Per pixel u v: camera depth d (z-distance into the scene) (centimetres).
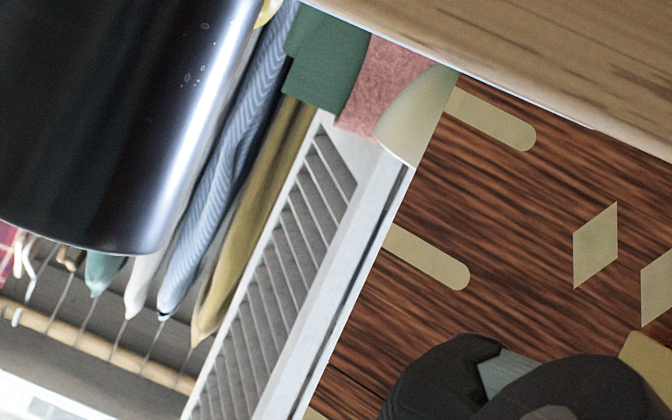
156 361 268.2
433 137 37.0
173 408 277.5
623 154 34.4
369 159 178.3
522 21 21.6
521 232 35.6
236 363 208.6
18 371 262.9
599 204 34.7
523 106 35.8
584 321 34.7
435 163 36.9
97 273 243.0
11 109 41.4
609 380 15.0
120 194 42.5
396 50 112.9
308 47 113.7
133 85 41.5
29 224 41.9
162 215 44.2
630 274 34.2
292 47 114.0
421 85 65.5
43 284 294.5
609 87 21.8
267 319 202.1
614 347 34.3
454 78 64.2
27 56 41.2
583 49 21.7
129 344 296.5
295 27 113.8
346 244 176.1
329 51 113.7
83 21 40.9
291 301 193.0
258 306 207.6
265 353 191.0
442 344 17.7
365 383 37.6
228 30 42.7
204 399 217.3
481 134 36.3
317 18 113.0
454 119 36.7
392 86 113.5
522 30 21.7
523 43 21.7
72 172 41.7
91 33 40.9
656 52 21.7
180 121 42.9
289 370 179.1
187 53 42.0
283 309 191.0
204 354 296.5
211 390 213.7
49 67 41.1
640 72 21.7
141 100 41.8
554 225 35.2
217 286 240.1
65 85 41.2
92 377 274.8
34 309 266.4
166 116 42.4
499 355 17.0
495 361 16.9
